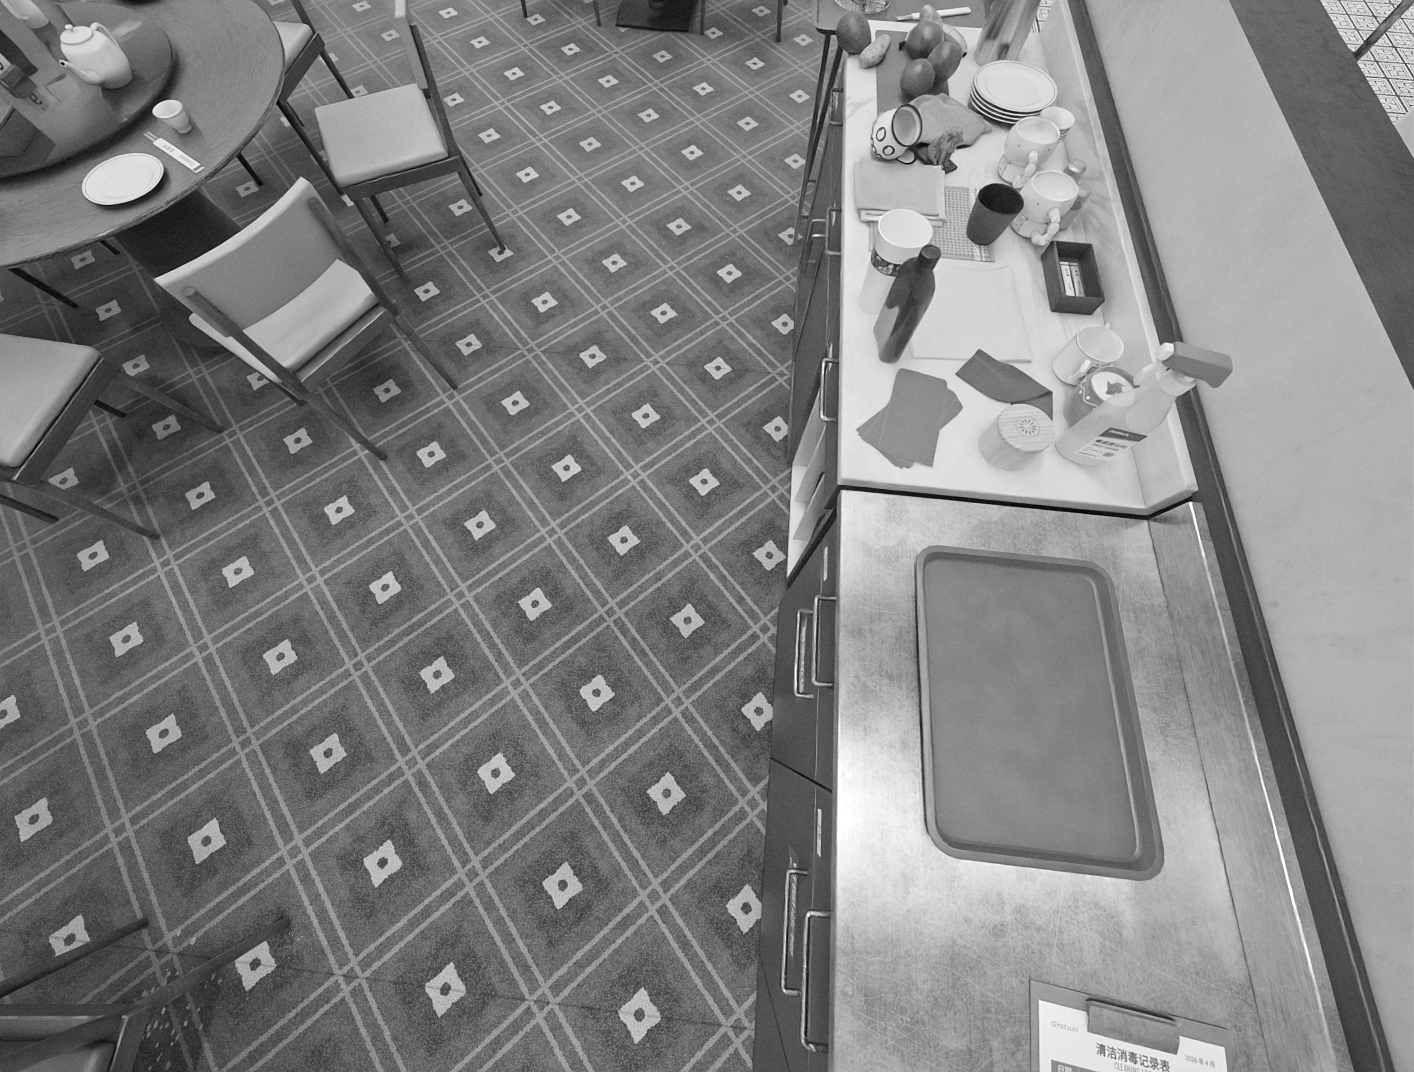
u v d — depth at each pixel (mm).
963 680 761
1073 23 1255
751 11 3010
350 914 1402
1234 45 829
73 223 1314
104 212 1329
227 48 1591
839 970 636
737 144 2579
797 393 1717
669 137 2592
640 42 2885
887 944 646
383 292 1584
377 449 1869
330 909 1406
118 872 1431
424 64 1649
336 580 1741
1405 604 555
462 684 1623
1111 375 874
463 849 1460
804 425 1568
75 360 1499
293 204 1250
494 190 2439
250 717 1581
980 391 950
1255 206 767
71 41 1365
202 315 1237
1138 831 690
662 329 2147
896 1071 602
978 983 633
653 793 1517
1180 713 751
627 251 2305
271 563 1760
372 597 1721
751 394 2034
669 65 2811
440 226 2349
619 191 2446
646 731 1579
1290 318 701
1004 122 1239
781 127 2630
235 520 1816
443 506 1844
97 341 2093
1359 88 765
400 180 1884
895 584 817
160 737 1558
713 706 1607
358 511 1834
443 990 1345
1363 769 575
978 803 702
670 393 2031
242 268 1227
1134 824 694
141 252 1812
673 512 1846
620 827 1484
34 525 1801
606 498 1863
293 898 1414
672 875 1443
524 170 2492
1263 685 674
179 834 1466
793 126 2634
